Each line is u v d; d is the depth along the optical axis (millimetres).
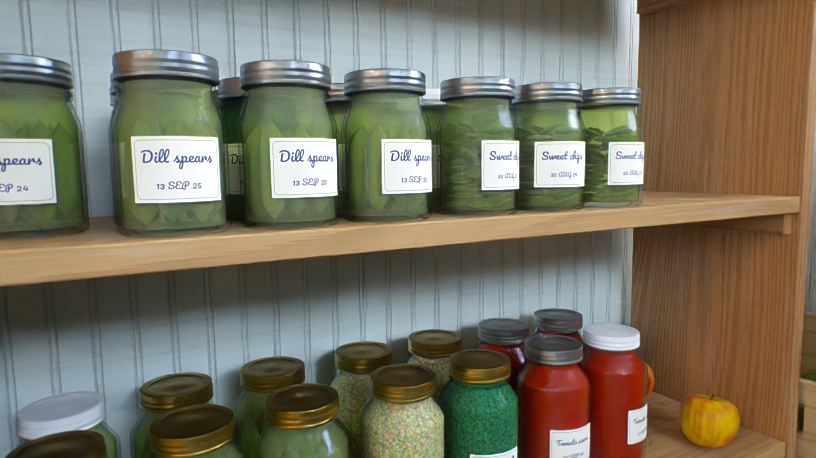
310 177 437
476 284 890
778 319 807
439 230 493
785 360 803
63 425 520
